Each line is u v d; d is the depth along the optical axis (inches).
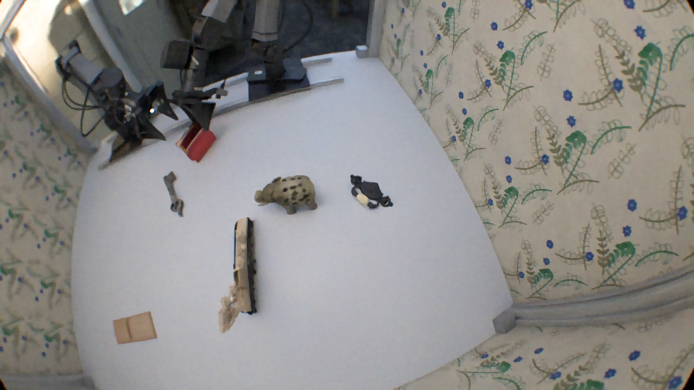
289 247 17.18
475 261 16.76
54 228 11.52
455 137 19.42
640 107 2.92
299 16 99.67
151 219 17.51
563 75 7.05
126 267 14.94
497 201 15.91
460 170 20.09
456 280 16.10
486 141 15.53
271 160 20.74
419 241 17.60
